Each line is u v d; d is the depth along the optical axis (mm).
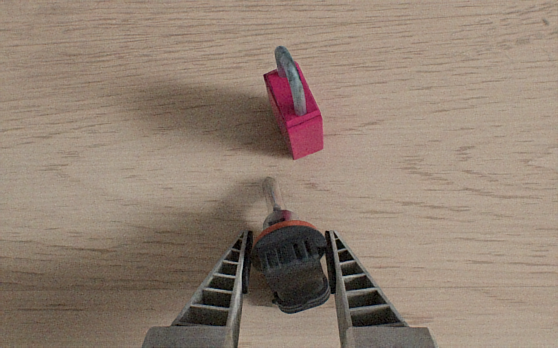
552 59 223
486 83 223
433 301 193
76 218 223
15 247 221
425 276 196
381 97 226
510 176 207
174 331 132
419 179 211
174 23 255
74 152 235
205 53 246
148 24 257
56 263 216
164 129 234
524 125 214
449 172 210
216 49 247
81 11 265
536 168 206
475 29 233
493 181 207
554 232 196
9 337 207
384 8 244
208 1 258
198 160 226
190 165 226
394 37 237
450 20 237
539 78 221
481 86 223
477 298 191
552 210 200
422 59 231
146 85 244
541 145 210
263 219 212
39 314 209
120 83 246
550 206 200
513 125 214
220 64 243
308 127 189
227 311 145
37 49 260
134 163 229
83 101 245
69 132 239
